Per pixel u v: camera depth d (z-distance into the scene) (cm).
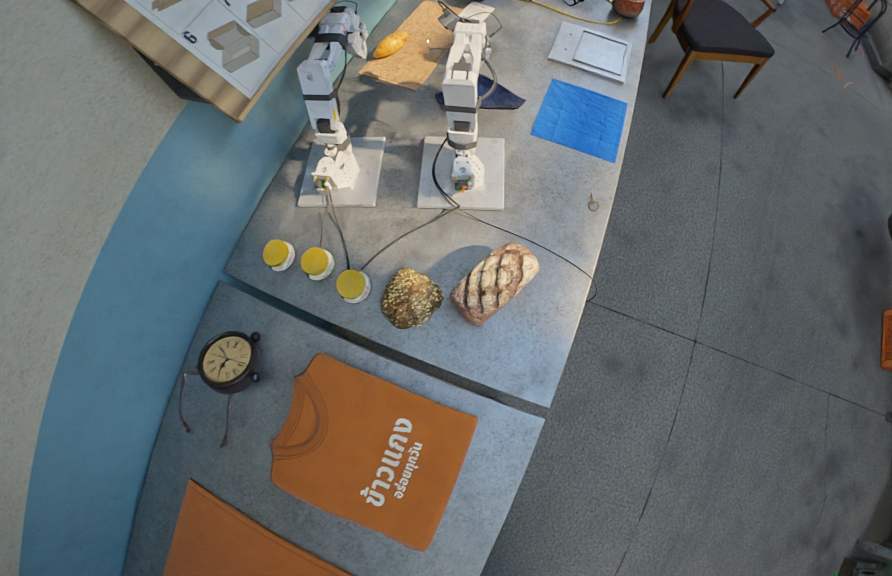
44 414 39.1
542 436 137.5
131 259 52.6
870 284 144.6
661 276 152.4
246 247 77.1
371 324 71.4
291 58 72.5
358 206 77.6
